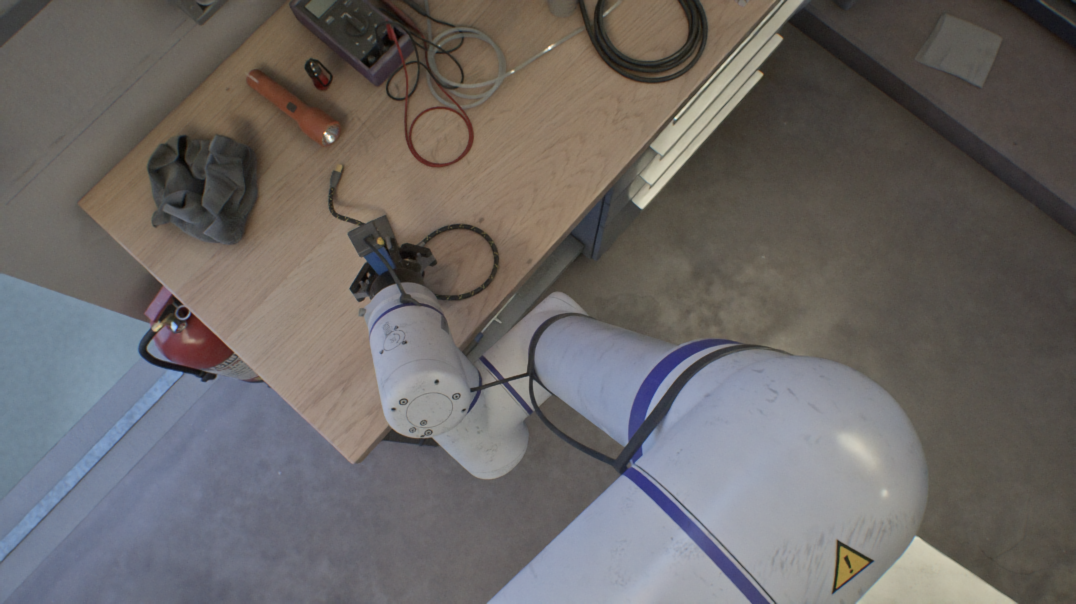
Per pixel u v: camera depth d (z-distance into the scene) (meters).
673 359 0.512
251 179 1.145
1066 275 2.028
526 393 0.935
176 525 1.938
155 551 1.926
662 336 2.012
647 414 0.495
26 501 1.955
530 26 1.201
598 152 1.159
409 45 1.168
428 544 1.919
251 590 1.904
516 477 1.948
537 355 0.849
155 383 2.005
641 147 1.161
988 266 2.036
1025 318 2.007
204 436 1.980
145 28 1.035
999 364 1.985
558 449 1.960
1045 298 2.017
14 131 0.982
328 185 1.155
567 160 1.157
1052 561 1.889
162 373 2.014
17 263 1.147
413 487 1.947
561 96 1.178
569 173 1.153
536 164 1.157
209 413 1.991
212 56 1.173
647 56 1.188
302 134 1.172
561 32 1.199
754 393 0.402
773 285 2.034
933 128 2.107
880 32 2.063
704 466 0.386
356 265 1.130
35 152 1.032
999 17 2.066
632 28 1.198
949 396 1.971
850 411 0.381
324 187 1.155
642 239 2.064
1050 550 1.894
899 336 2.003
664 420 0.469
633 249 2.059
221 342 1.462
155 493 1.954
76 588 1.912
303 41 1.202
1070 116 2.008
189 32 1.102
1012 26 2.060
